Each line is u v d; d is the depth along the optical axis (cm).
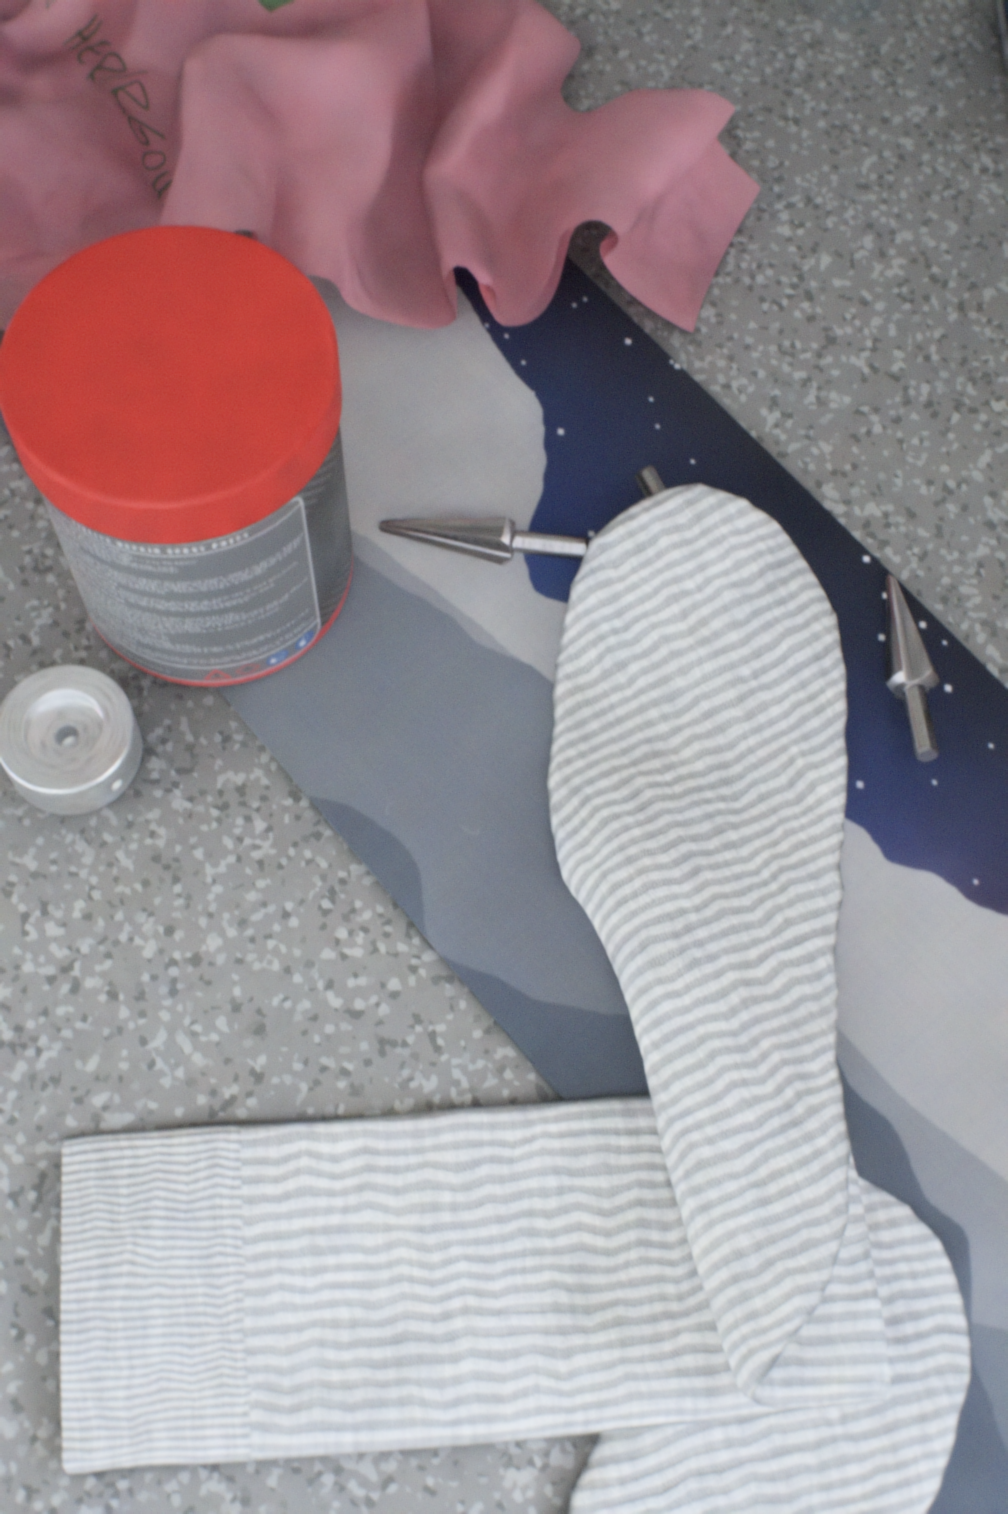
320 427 40.2
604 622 48.0
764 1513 40.0
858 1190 41.7
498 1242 42.2
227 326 40.9
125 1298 41.5
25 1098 43.8
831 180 55.3
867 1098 43.9
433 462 50.7
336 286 53.0
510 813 46.7
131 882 46.0
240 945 45.4
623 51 57.2
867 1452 40.3
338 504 44.6
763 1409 40.5
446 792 46.9
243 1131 43.1
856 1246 40.9
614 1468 40.3
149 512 39.2
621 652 47.8
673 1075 42.1
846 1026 44.6
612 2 58.0
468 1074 44.3
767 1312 39.5
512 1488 40.5
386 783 46.9
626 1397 40.6
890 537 50.4
